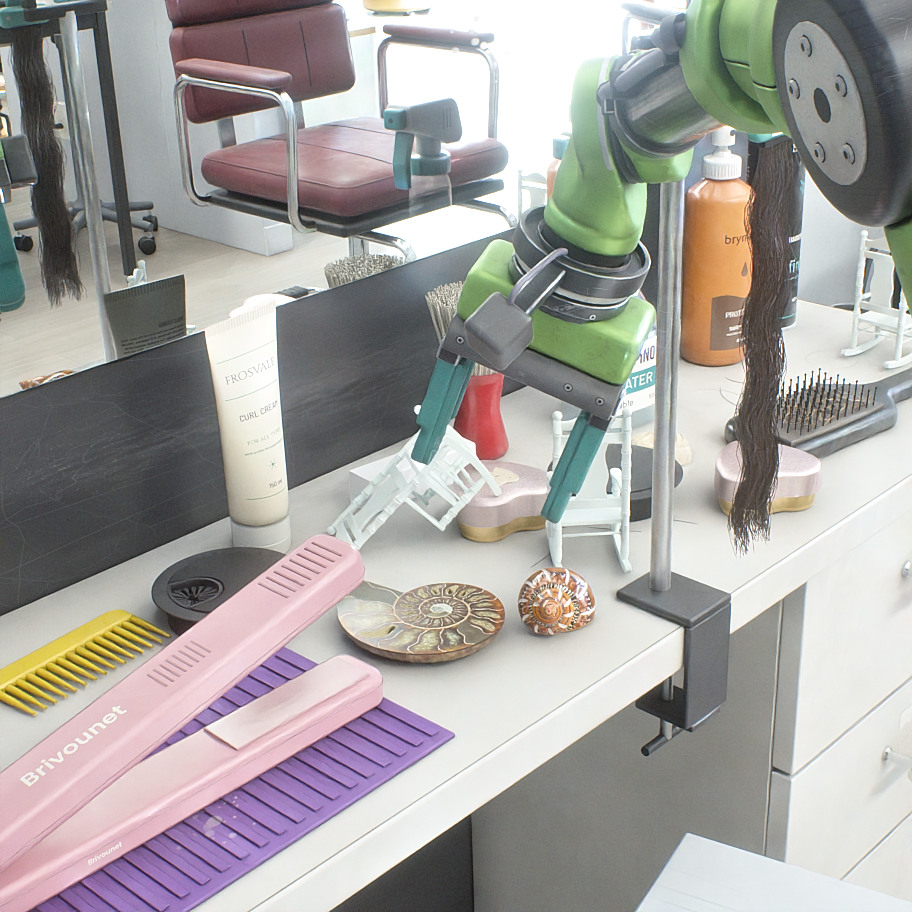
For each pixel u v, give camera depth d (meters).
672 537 1.007
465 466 1.046
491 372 1.097
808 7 0.399
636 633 0.897
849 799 1.176
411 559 0.991
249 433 0.960
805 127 0.428
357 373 1.116
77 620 0.933
